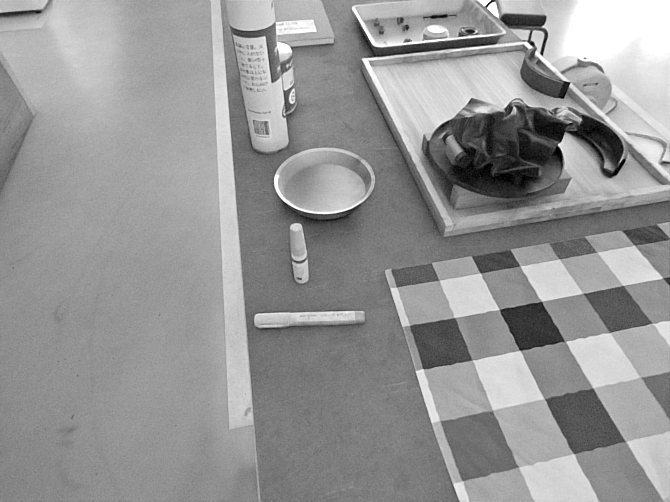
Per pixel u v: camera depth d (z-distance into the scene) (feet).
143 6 10.494
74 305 4.957
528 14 6.936
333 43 3.392
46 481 3.781
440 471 1.412
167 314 4.871
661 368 1.634
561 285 1.883
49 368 4.461
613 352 1.677
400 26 3.569
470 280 1.904
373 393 1.581
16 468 3.850
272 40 2.059
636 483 1.383
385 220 2.147
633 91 7.854
